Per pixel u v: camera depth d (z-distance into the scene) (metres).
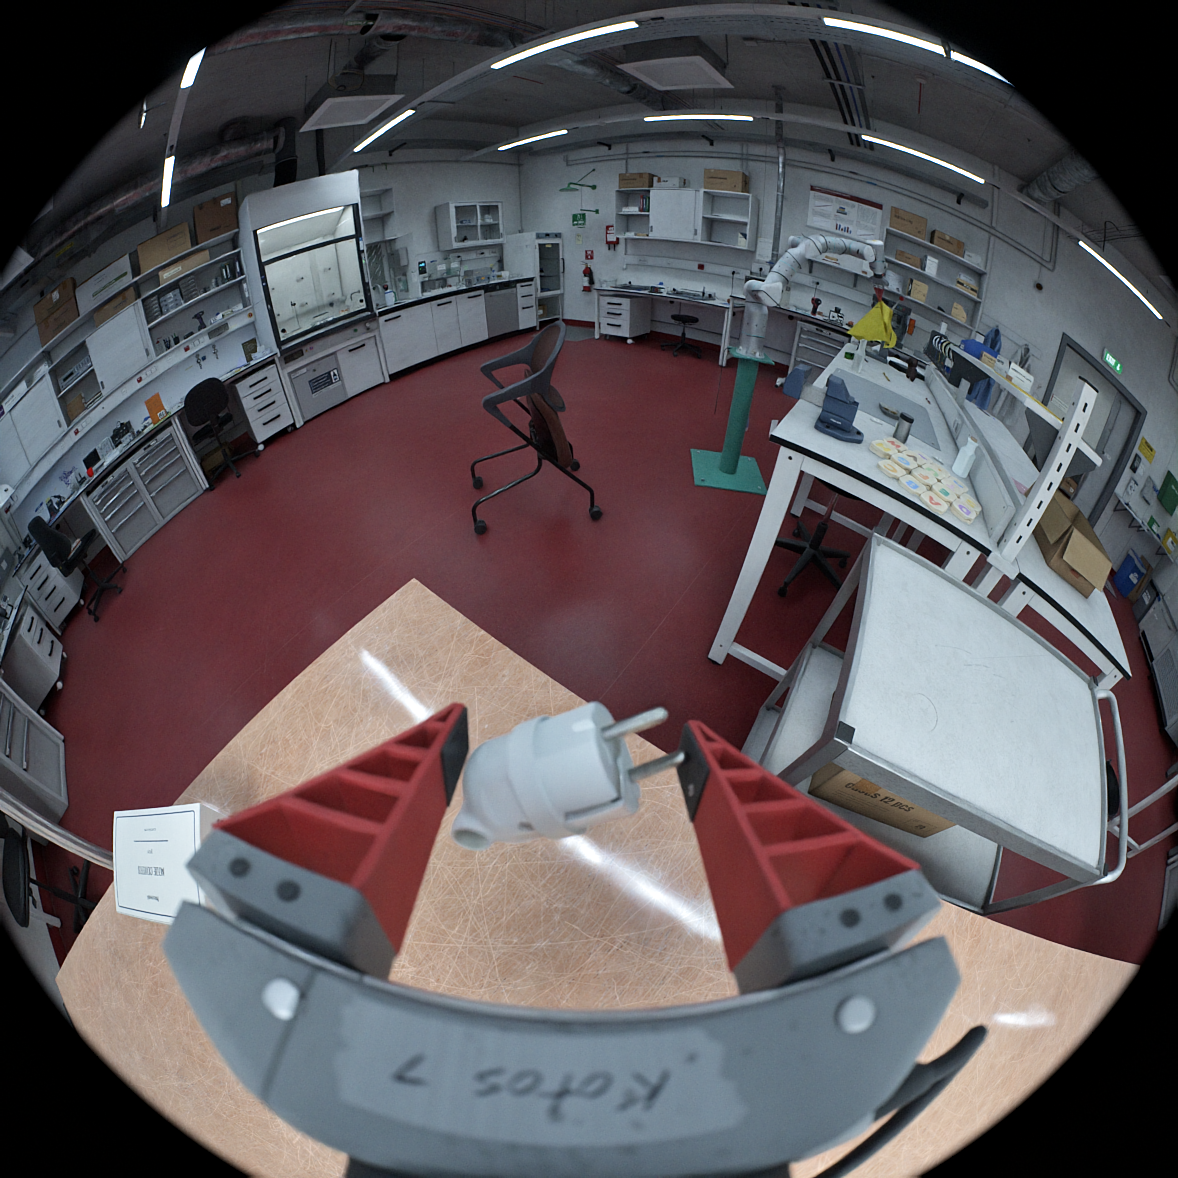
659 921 0.286
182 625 1.571
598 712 0.117
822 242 1.226
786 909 0.050
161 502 2.254
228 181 1.158
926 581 0.573
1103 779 0.218
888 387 1.320
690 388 3.404
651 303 4.505
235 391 2.594
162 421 1.914
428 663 0.478
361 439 2.863
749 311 1.584
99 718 1.067
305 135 1.382
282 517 2.187
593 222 4.032
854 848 0.066
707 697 1.372
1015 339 1.798
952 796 0.312
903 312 2.341
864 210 2.083
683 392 3.316
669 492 2.198
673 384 3.461
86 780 0.792
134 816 0.192
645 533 1.958
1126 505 1.295
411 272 3.453
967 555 0.625
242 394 2.540
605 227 4.016
